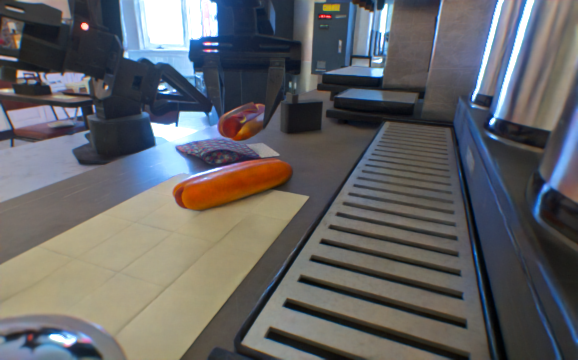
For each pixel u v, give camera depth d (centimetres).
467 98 52.5
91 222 32.0
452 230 25.7
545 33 24.8
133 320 21.1
